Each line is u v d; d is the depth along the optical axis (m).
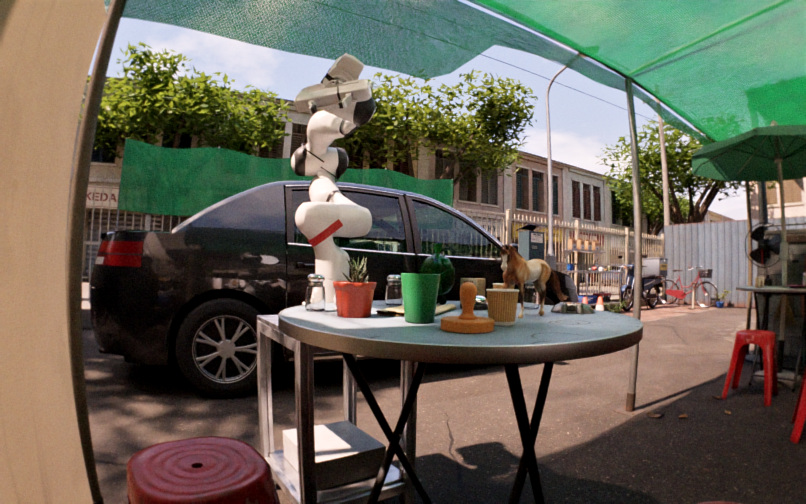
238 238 2.386
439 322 0.764
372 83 1.000
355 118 1.167
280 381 2.778
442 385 2.886
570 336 0.600
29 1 0.431
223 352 2.289
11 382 0.507
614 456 1.617
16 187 0.531
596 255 8.474
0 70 0.407
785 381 2.239
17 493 0.457
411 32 1.484
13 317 0.532
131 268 2.078
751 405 2.016
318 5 1.306
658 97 2.483
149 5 0.988
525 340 0.569
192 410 2.010
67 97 0.708
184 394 2.255
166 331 2.127
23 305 0.569
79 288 0.893
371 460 1.227
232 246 2.357
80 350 0.885
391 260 2.899
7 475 0.440
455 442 1.863
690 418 1.966
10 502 0.428
